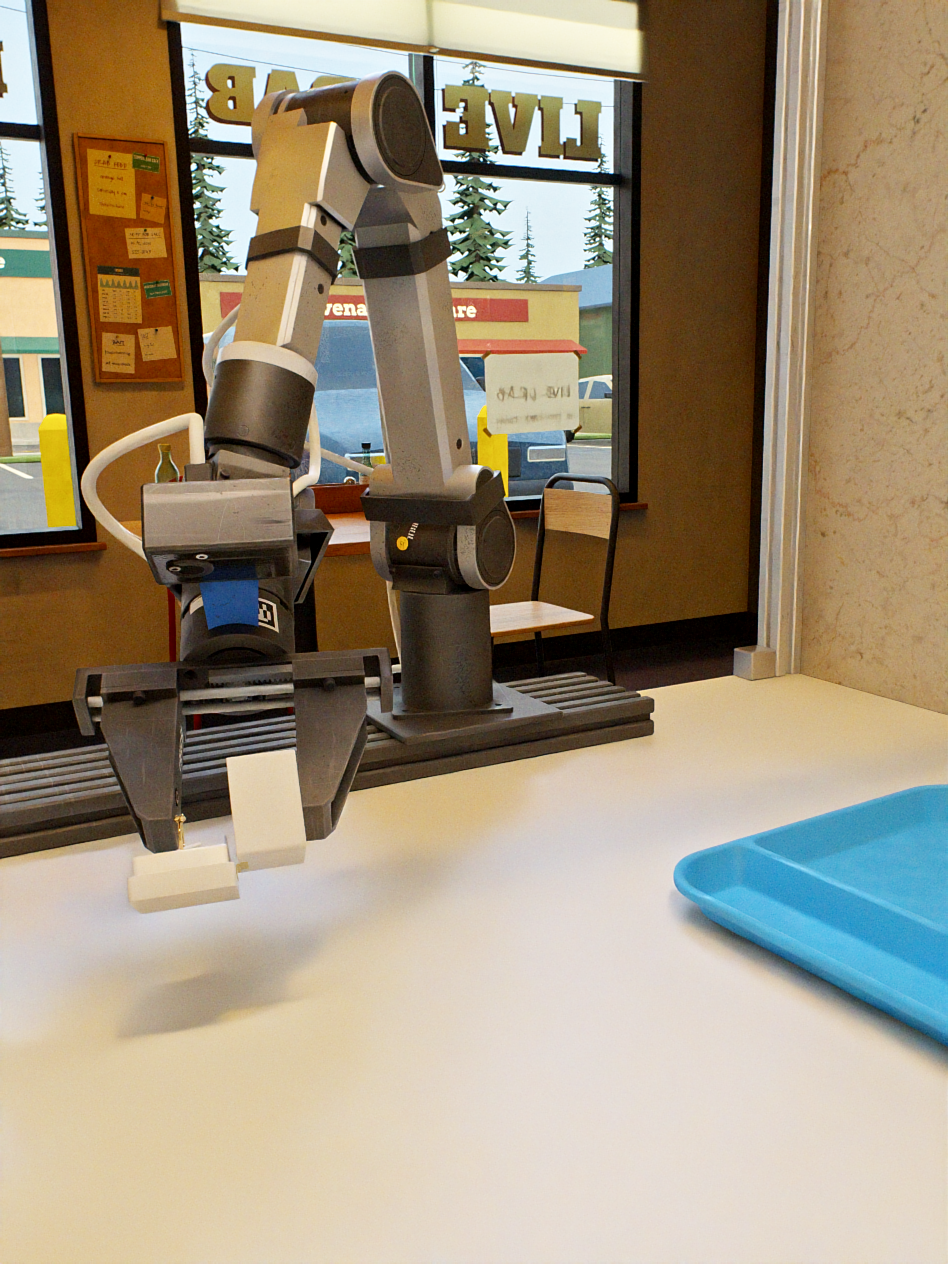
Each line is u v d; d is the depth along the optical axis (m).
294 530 0.503
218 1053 0.478
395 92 0.674
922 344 0.927
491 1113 0.434
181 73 3.618
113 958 0.561
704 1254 0.362
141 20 3.545
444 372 0.783
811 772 0.811
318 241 0.658
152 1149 0.418
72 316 3.593
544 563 4.556
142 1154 0.415
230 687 0.550
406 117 0.685
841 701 0.993
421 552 0.826
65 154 3.512
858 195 0.968
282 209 0.665
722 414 4.833
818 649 1.069
